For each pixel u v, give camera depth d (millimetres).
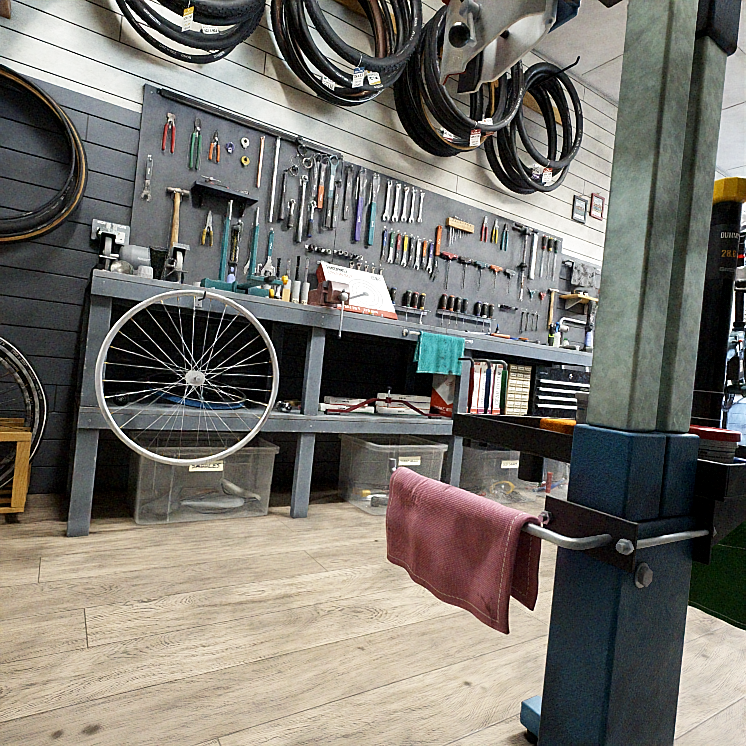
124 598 1328
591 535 388
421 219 3087
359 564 1718
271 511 2214
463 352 2501
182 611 1292
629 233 398
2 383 2038
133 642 1136
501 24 609
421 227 3112
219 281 2023
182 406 2007
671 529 409
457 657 1208
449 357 2461
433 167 3161
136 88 2240
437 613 1422
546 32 612
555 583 417
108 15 2167
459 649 1245
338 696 1022
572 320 3958
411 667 1148
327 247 2771
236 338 2545
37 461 2117
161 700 959
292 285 2672
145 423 1796
